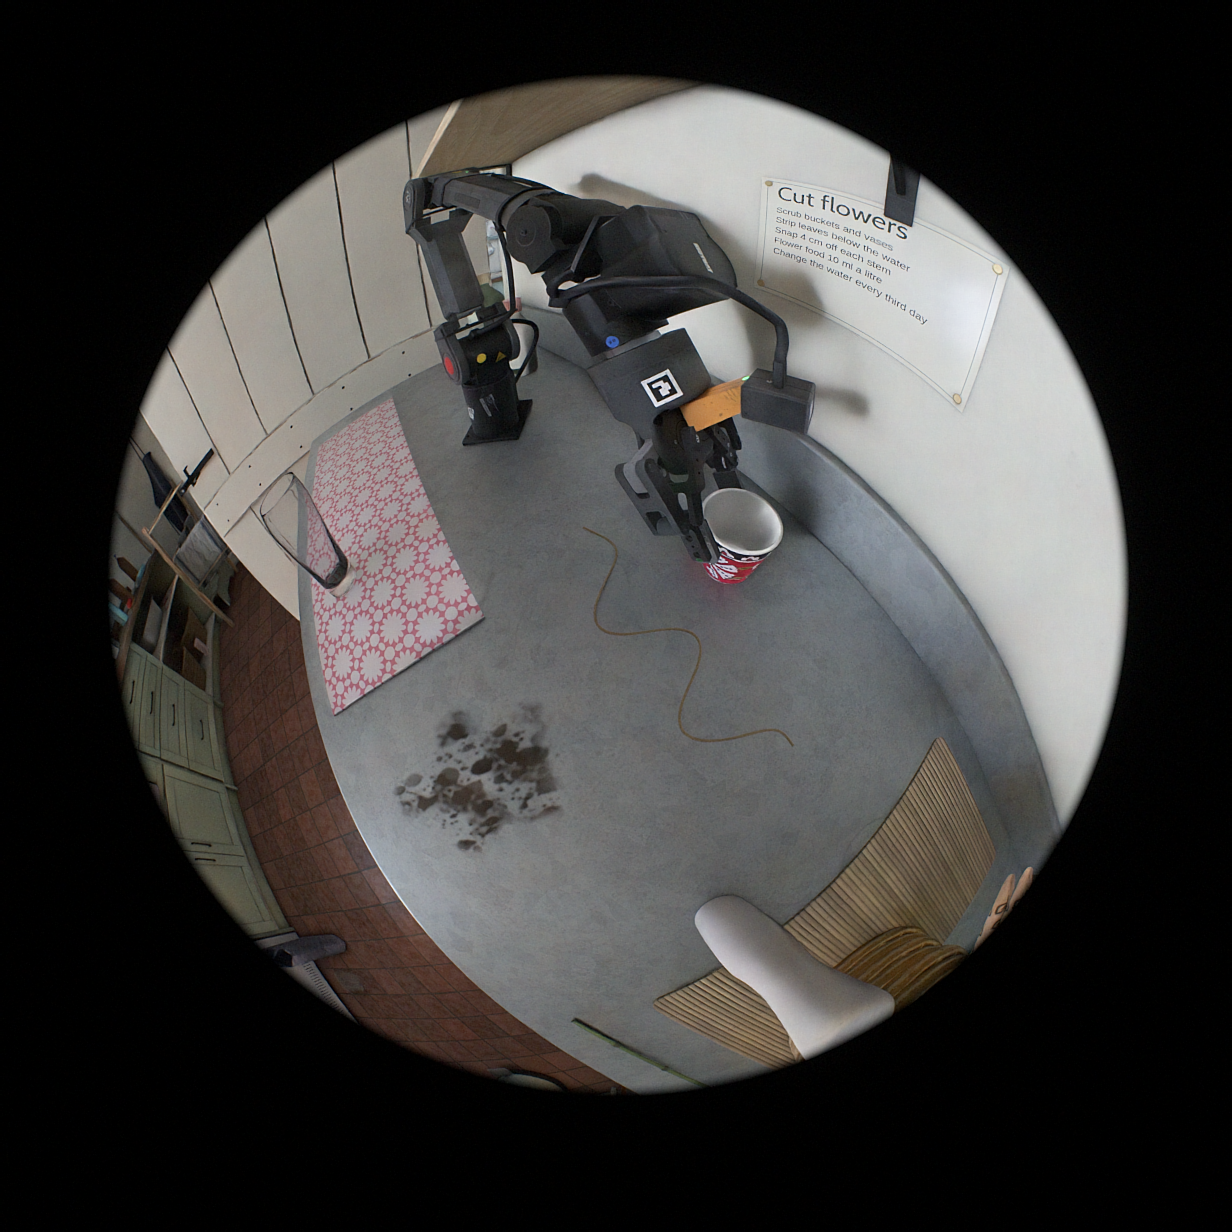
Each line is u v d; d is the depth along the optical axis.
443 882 0.178
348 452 0.460
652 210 0.096
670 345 0.184
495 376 0.374
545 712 0.263
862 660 0.277
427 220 0.169
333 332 0.418
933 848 0.149
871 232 0.087
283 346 0.327
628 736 0.254
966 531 0.186
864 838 0.186
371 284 0.388
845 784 0.219
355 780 0.216
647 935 0.162
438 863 0.188
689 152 0.112
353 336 0.470
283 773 0.827
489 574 0.328
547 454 0.416
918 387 0.166
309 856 0.632
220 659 1.051
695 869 0.195
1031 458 0.085
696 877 0.191
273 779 0.789
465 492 0.386
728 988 0.112
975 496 0.162
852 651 0.282
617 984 0.127
